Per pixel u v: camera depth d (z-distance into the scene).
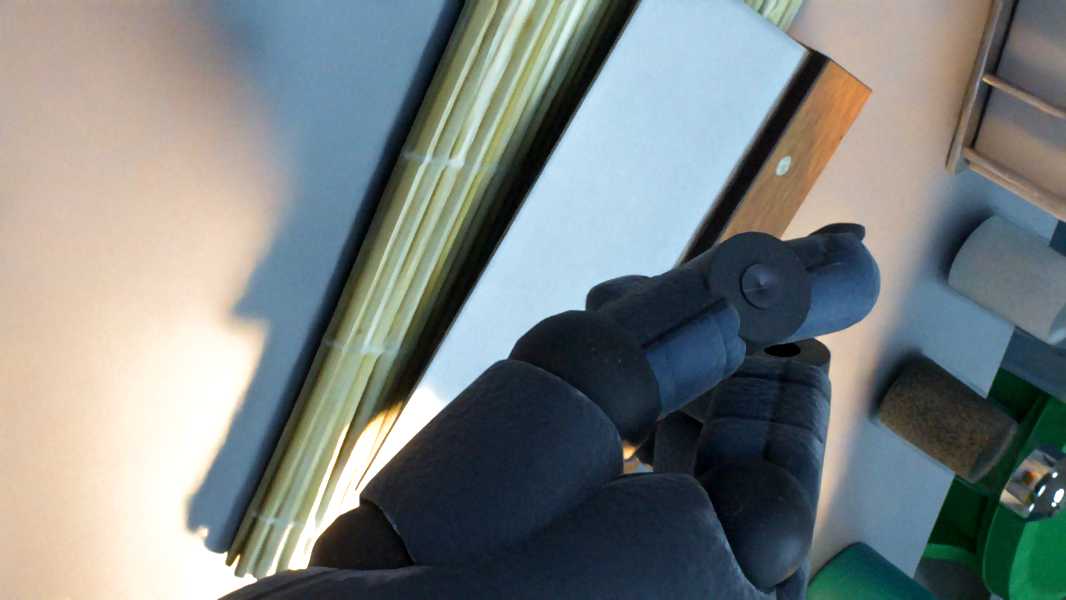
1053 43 0.458
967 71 0.476
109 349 0.281
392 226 0.307
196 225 0.278
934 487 0.722
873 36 0.419
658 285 0.195
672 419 0.238
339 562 0.168
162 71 0.252
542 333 0.187
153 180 0.264
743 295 0.196
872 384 0.580
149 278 0.277
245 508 0.340
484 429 0.174
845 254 0.205
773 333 0.196
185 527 0.328
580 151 0.320
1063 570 1.105
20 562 0.297
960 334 0.619
